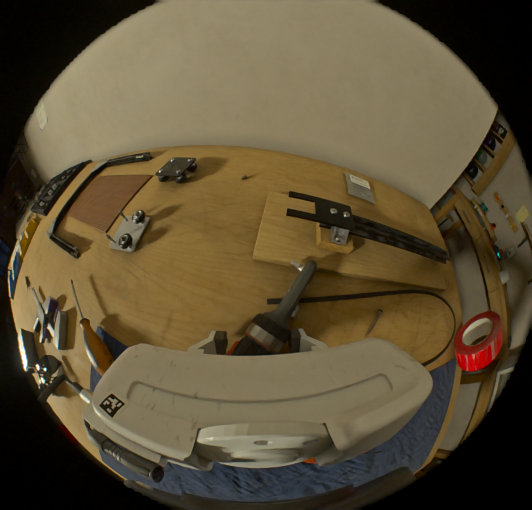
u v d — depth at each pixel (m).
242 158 0.310
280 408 0.051
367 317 0.169
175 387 0.055
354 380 0.060
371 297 0.182
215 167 0.287
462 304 0.821
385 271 0.190
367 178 0.332
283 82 0.202
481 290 0.581
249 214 0.230
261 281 0.183
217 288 0.174
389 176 0.332
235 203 0.239
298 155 0.339
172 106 0.248
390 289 0.190
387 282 0.191
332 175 0.310
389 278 0.185
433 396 0.090
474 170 0.560
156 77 0.163
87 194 0.238
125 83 0.141
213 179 0.266
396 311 0.173
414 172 0.287
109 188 0.246
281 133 0.313
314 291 0.182
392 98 0.159
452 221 1.113
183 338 0.142
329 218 0.174
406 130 0.206
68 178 0.263
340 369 0.071
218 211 0.229
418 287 0.191
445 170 0.226
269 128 0.306
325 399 0.053
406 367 0.052
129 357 0.065
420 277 0.190
